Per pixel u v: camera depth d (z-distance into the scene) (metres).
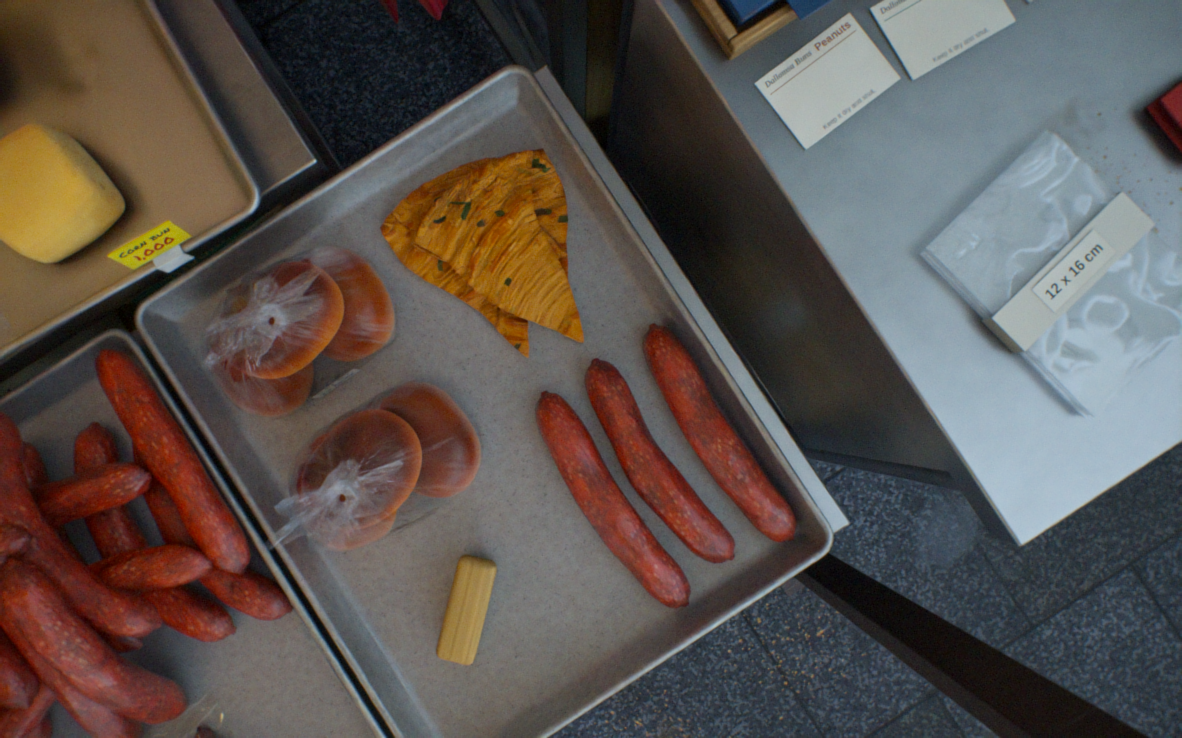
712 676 1.423
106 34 0.752
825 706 1.419
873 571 1.427
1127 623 1.420
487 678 0.780
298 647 0.782
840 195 0.594
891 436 0.709
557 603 0.782
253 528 0.751
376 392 0.790
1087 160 0.594
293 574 0.748
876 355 0.617
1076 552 1.425
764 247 0.719
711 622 0.744
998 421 0.588
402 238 0.788
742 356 1.307
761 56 0.598
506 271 0.771
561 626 0.781
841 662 1.422
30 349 0.755
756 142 0.596
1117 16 0.597
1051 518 0.585
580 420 0.765
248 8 1.469
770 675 1.422
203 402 0.767
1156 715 1.414
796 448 0.788
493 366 0.790
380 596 0.783
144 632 0.696
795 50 0.598
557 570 0.783
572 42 0.982
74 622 0.660
